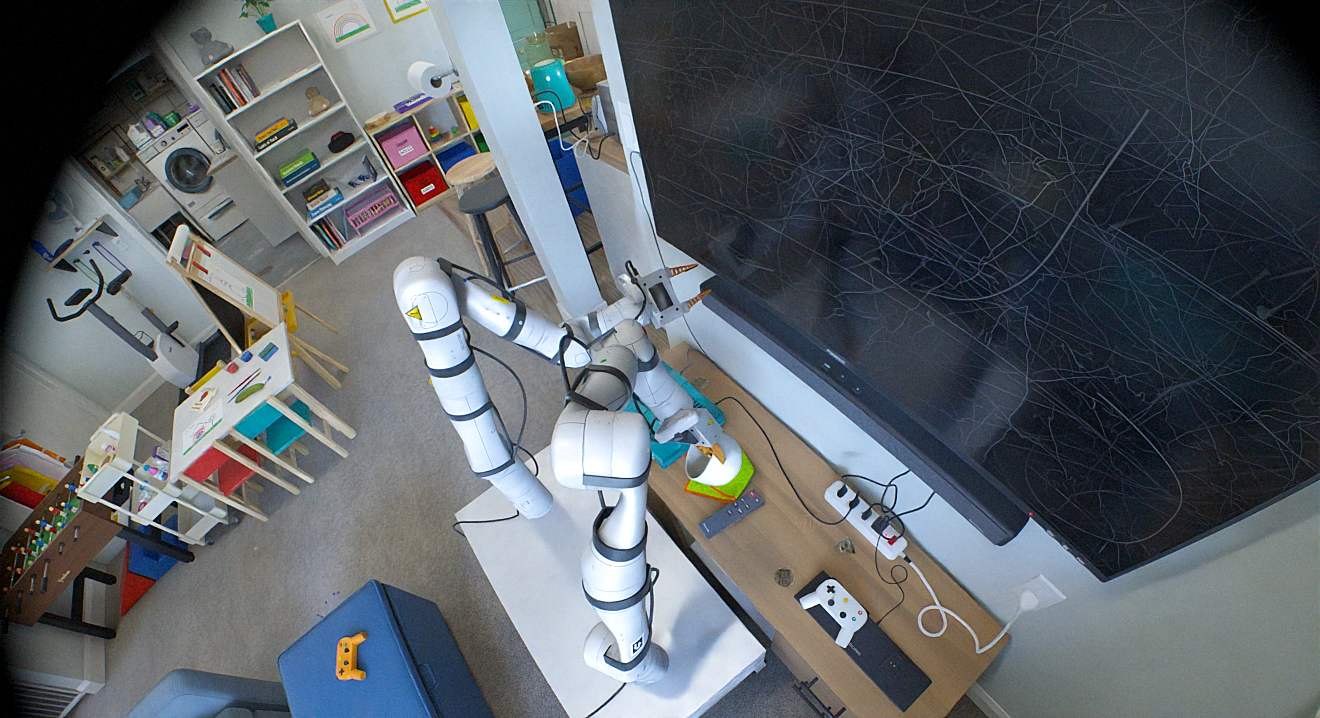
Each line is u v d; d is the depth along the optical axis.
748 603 1.494
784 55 0.435
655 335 2.225
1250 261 0.232
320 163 2.517
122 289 2.009
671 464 1.234
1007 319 0.455
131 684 1.551
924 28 0.310
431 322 0.629
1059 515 0.559
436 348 0.670
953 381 0.581
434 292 0.599
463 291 0.694
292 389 1.728
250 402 1.639
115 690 1.536
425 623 1.428
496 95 1.243
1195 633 0.532
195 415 1.665
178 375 2.274
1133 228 0.293
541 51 2.861
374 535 1.837
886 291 0.576
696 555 1.687
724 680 0.989
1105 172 0.283
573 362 0.878
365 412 2.192
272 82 2.036
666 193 0.832
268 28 1.727
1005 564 0.852
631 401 1.271
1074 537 0.556
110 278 2.008
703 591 1.086
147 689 1.539
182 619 1.707
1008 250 0.402
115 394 2.430
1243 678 0.485
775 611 1.034
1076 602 0.732
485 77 1.179
